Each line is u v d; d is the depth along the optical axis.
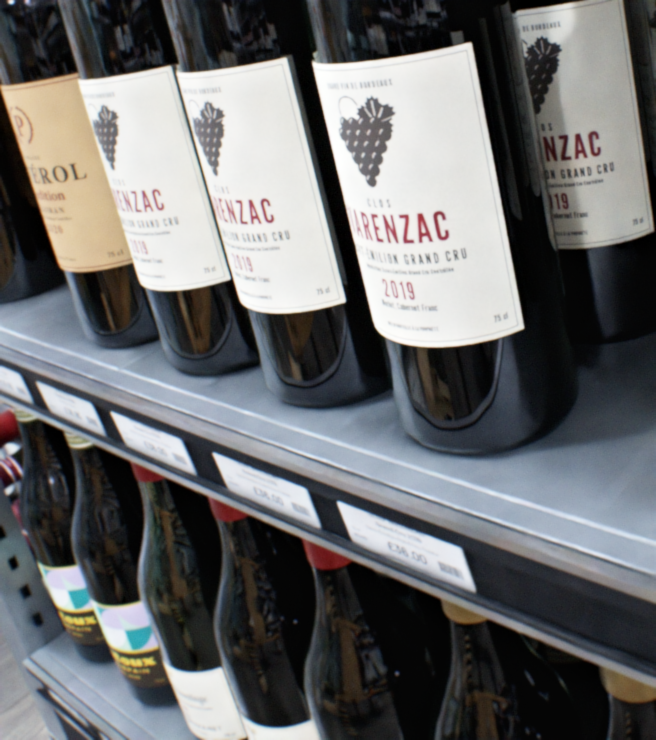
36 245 0.603
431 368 0.324
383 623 0.489
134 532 0.659
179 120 0.403
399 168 0.301
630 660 0.272
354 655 0.480
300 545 0.831
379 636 0.485
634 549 0.272
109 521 0.655
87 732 0.723
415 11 0.285
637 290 0.392
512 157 0.309
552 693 0.443
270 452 0.363
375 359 0.387
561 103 0.367
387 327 0.331
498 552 0.292
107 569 0.654
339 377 0.382
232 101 0.348
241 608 0.537
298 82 0.350
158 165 0.406
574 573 0.272
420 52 0.288
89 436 0.477
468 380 0.322
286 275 0.369
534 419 0.332
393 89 0.292
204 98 0.353
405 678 0.486
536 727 0.428
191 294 0.425
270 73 0.345
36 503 0.710
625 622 0.275
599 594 0.268
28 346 0.521
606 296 0.391
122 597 0.661
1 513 0.756
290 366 0.384
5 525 0.759
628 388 0.363
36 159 0.464
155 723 0.681
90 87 0.404
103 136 0.411
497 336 0.318
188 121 0.405
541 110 0.371
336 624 0.482
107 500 0.657
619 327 0.395
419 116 0.294
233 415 0.399
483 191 0.304
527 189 0.317
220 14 0.338
